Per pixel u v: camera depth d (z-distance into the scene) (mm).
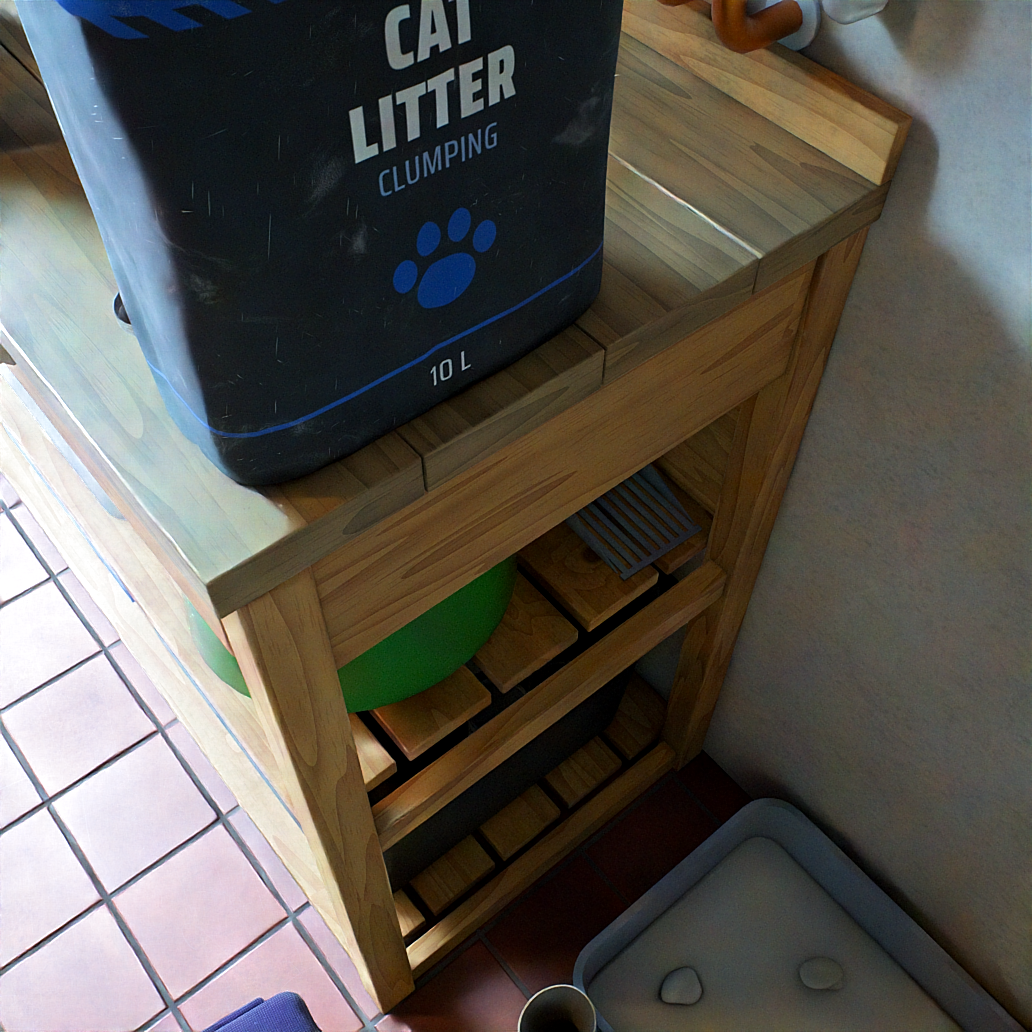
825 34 705
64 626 1499
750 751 1307
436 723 919
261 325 460
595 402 668
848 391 858
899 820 1126
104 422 572
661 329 640
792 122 737
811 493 961
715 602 1090
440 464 577
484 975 1234
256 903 1277
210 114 383
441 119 451
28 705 1425
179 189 400
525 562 1026
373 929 997
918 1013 1181
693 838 1336
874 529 919
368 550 606
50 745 1392
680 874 1197
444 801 929
